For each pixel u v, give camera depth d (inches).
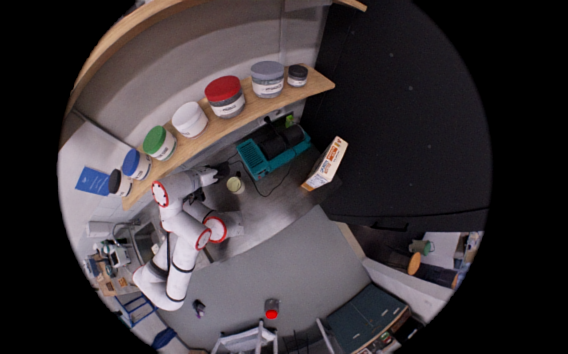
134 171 8.67
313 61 19.03
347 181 30.86
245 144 26.14
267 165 24.91
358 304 33.87
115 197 13.40
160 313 29.41
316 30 12.28
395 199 17.59
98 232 9.31
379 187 20.84
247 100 13.97
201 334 28.69
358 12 5.58
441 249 26.25
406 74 7.00
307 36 13.11
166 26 4.15
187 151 11.78
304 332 34.36
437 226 8.65
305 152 31.72
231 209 27.12
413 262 28.03
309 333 33.73
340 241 55.22
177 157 11.55
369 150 19.46
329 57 14.47
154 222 24.67
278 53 14.65
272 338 28.21
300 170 30.22
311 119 30.22
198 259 22.92
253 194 28.32
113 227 13.44
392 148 14.60
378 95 12.29
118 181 7.90
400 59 6.42
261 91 12.91
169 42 5.83
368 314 24.17
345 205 37.78
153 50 5.33
